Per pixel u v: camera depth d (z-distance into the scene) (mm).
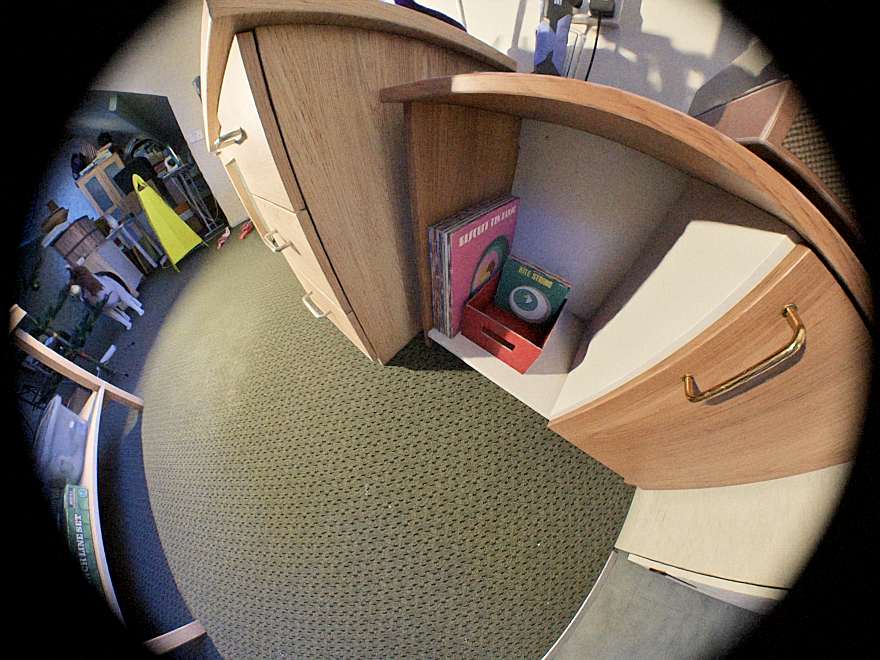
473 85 109
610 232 404
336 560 304
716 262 116
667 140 70
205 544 233
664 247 258
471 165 325
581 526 346
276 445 457
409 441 496
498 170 401
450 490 425
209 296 845
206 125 211
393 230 366
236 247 1182
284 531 325
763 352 69
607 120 99
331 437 489
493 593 269
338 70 125
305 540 322
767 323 61
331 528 351
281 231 344
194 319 739
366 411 538
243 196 809
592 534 328
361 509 388
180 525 233
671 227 246
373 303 438
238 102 108
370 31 104
